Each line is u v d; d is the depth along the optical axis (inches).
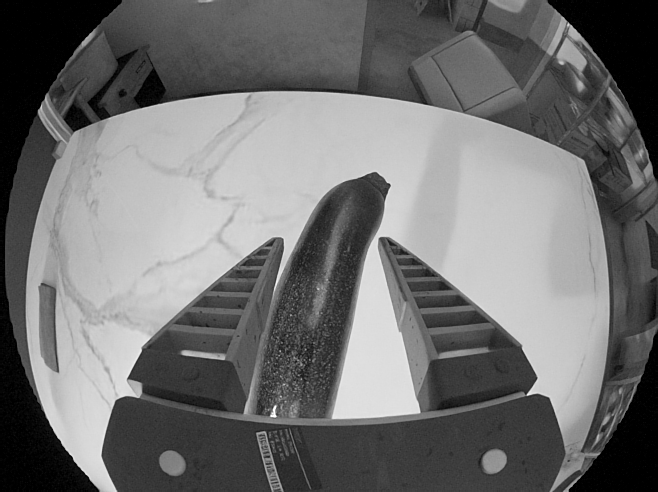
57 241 13.78
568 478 6.15
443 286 3.95
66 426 9.71
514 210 14.90
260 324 3.72
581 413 11.35
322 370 4.71
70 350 11.85
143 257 13.70
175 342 2.98
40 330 11.25
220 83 58.65
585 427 10.89
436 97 28.78
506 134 16.46
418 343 2.99
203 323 3.33
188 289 13.35
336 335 4.83
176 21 35.89
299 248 5.20
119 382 11.76
